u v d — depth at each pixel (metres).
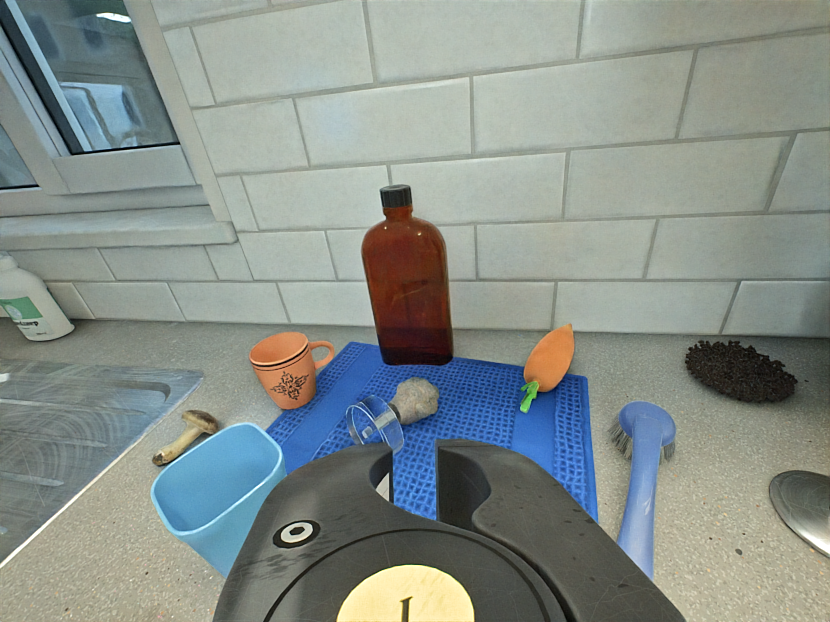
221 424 0.379
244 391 0.424
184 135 0.442
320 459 0.110
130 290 0.586
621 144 0.356
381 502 0.075
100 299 0.611
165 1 0.366
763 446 0.298
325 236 0.470
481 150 0.381
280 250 0.492
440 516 0.119
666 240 0.391
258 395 0.415
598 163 0.366
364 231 0.454
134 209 0.654
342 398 0.393
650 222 0.385
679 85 0.323
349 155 0.410
